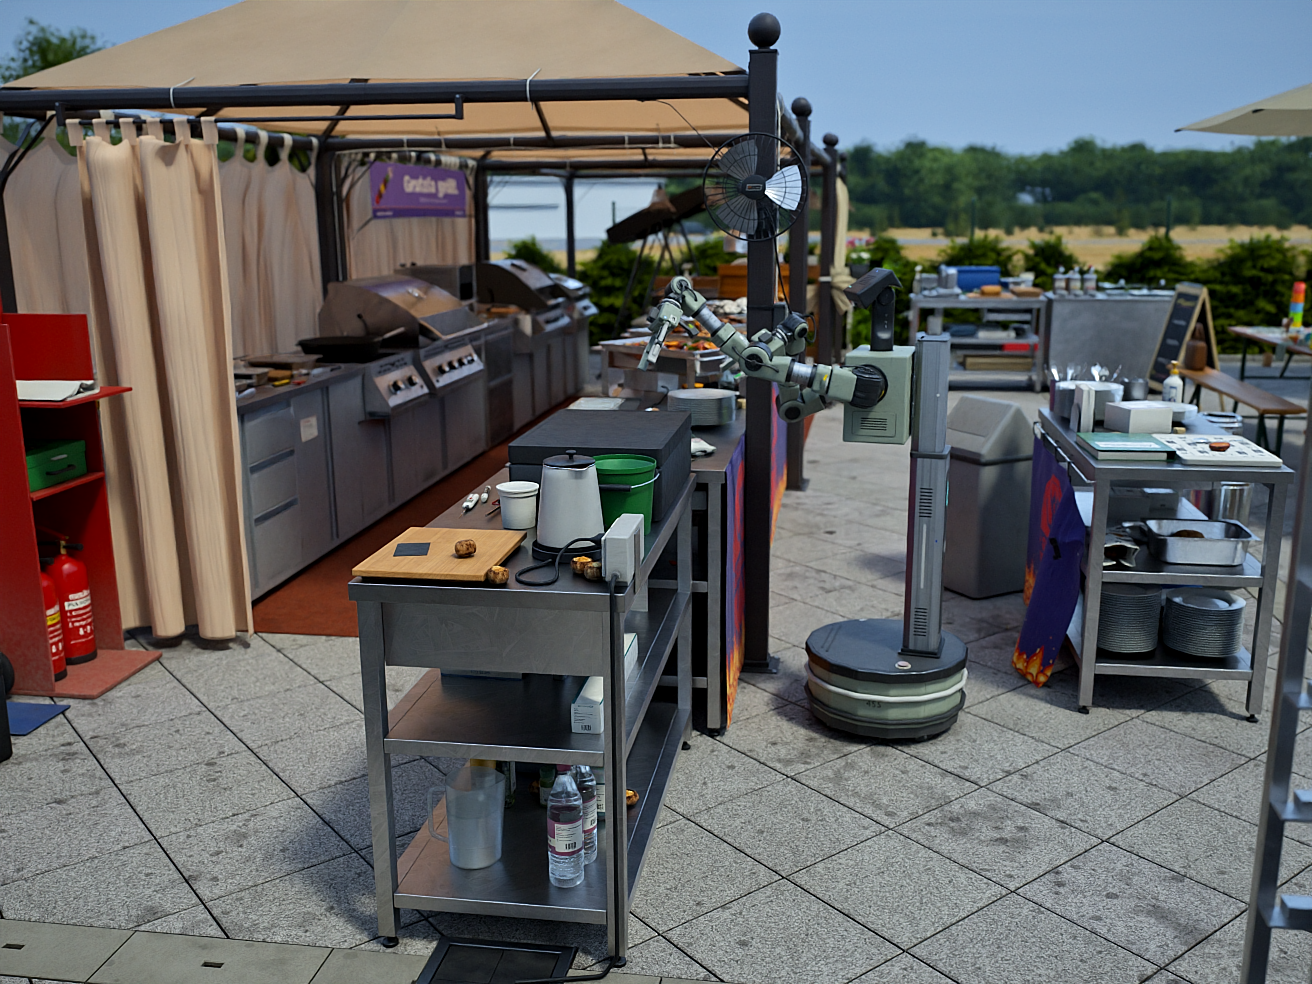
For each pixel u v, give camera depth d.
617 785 2.594
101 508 4.506
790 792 3.514
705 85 4.042
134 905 2.953
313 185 7.278
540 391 9.836
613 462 3.011
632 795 3.137
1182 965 2.699
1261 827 1.577
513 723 2.731
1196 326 9.840
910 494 3.778
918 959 2.737
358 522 6.207
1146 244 13.701
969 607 5.152
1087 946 2.770
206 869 3.115
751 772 3.642
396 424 6.693
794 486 7.341
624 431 3.264
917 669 3.748
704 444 4.005
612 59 4.288
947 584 5.363
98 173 4.277
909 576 3.828
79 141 4.359
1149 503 4.536
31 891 3.017
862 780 3.587
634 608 3.050
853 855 3.167
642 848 2.933
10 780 3.613
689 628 3.695
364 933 2.834
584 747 2.607
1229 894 2.982
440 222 9.852
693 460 3.807
